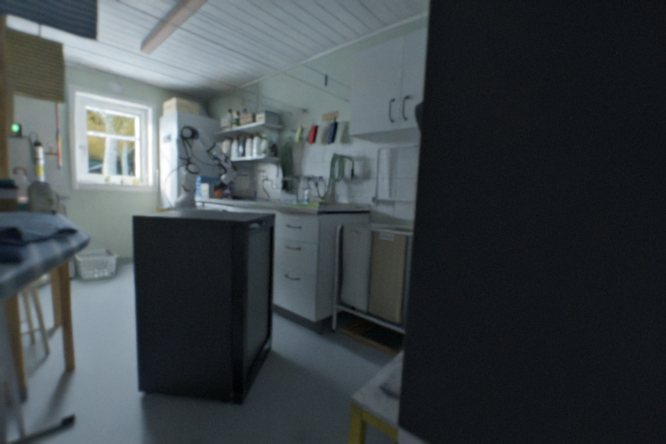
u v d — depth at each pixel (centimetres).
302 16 207.6
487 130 22.9
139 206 363.4
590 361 19.3
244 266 125.2
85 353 165.3
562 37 19.4
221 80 337.3
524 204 21.5
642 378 17.6
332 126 245.5
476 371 24.2
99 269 295.4
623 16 17.4
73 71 302.5
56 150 298.2
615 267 18.3
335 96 252.4
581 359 19.6
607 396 18.7
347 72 242.4
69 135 305.9
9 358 70.7
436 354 26.5
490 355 23.5
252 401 135.0
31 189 82.1
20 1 85.8
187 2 186.2
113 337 184.9
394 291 176.2
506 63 21.8
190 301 128.2
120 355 165.6
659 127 16.7
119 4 199.9
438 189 25.7
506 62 21.7
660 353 17.0
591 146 18.8
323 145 264.6
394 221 219.1
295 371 159.9
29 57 148.9
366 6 193.2
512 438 22.6
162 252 126.8
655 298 17.1
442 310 26.0
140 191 362.5
